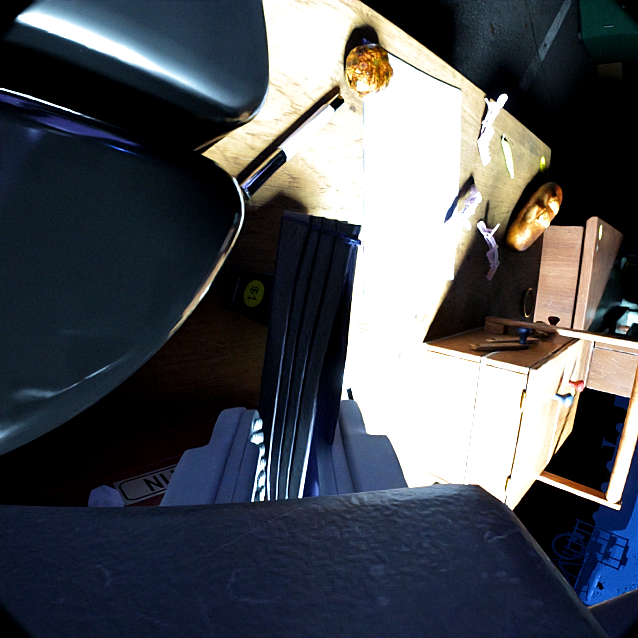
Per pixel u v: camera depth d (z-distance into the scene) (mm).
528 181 700
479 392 456
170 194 128
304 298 93
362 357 422
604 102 4505
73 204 107
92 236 113
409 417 518
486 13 1953
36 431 112
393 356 465
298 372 92
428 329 515
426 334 513
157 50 116
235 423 95
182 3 116
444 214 491
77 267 111
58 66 113
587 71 3717
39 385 108
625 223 7180
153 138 125
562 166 3314
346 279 76
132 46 111
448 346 493
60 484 170
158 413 266
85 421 231
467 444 475
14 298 100
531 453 460
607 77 4008
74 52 105
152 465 199
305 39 299
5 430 103
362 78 316
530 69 2498
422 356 510
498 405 440
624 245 1228
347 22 326
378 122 375
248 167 285
